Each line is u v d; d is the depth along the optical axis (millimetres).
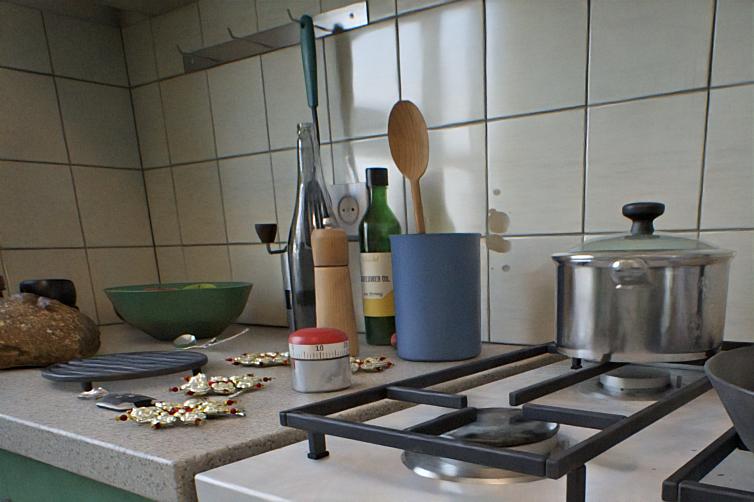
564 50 847
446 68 948
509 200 944
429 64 961
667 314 620
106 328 1347
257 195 1232
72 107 1286
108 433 571
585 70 839
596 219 879
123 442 543
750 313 801
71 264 1327
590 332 648
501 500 422
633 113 819
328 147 1107
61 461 596
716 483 442
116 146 1361
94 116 1320
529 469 371
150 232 1444
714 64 756
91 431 578
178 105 1294
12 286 1251
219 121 1240
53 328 888
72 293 1076
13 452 710
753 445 343
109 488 604
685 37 766
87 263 1352
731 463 480
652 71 795
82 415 636
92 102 1313
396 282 868
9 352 877
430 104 977
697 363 677
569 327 669
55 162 1277
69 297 1070
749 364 429
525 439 469
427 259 832
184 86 1270
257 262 1279
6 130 1206
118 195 1379
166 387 756
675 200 817
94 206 1345
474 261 859
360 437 442
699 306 627
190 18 1214
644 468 474
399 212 1058
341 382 714
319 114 1100
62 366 809
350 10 1010
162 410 608
